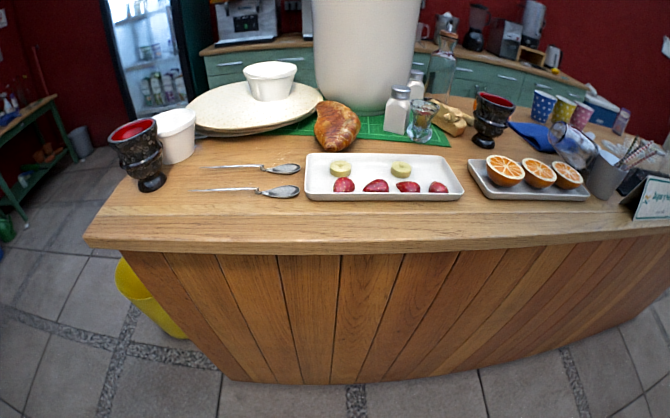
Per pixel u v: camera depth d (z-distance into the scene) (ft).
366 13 1.431
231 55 5.172
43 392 2.541
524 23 5.071
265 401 3.062
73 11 5.047
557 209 1.294
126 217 1.265
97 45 5.987
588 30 5.267
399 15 1.453
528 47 5.381
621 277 1.841
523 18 5.021
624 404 2.159
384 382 3.239
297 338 2.111
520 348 2.824
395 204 1.322
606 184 1.293
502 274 1.575
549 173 1.338
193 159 1.656
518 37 5.009
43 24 4.996
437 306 1.802
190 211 1.295
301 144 1.753
